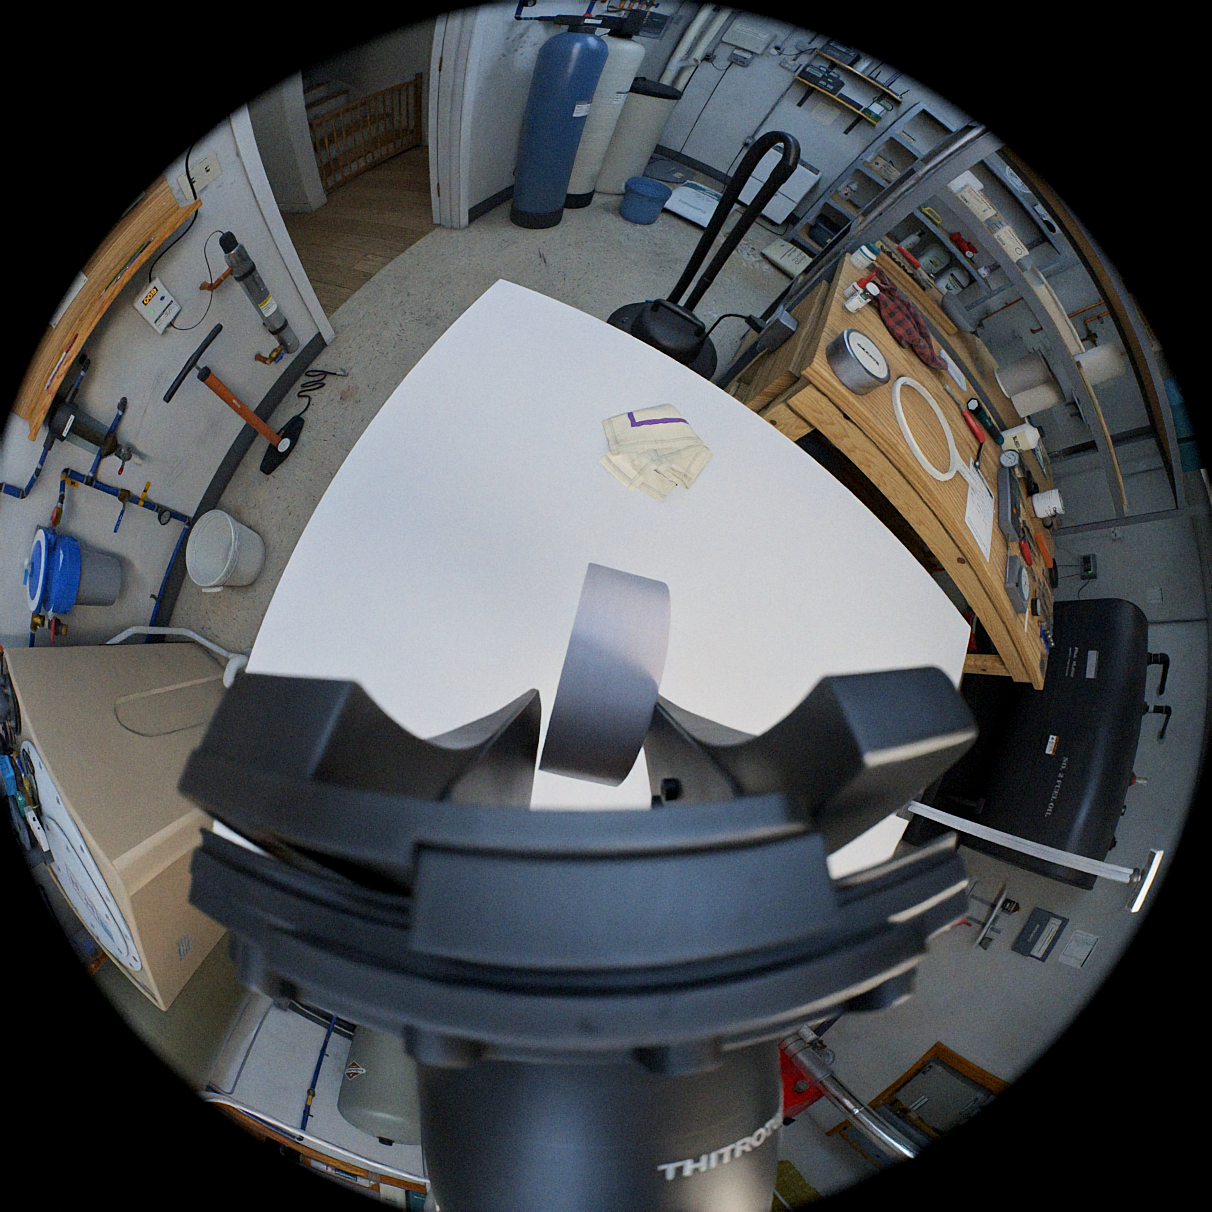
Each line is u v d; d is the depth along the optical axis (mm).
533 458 450
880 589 561
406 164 1151
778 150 1022
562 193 1131
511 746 97
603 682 116
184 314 407
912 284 577
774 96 618
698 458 478
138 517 637
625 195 1275
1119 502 411
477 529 435
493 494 440
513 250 1304
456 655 427
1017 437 614
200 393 674
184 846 376
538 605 447
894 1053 897
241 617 1067
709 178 1604
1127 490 891
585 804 452
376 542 410
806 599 524
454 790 57
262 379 927
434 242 1223
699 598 488
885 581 565
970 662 1006
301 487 1129
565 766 126
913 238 1110
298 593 387
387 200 1149
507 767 92
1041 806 942
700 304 1484
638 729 117
